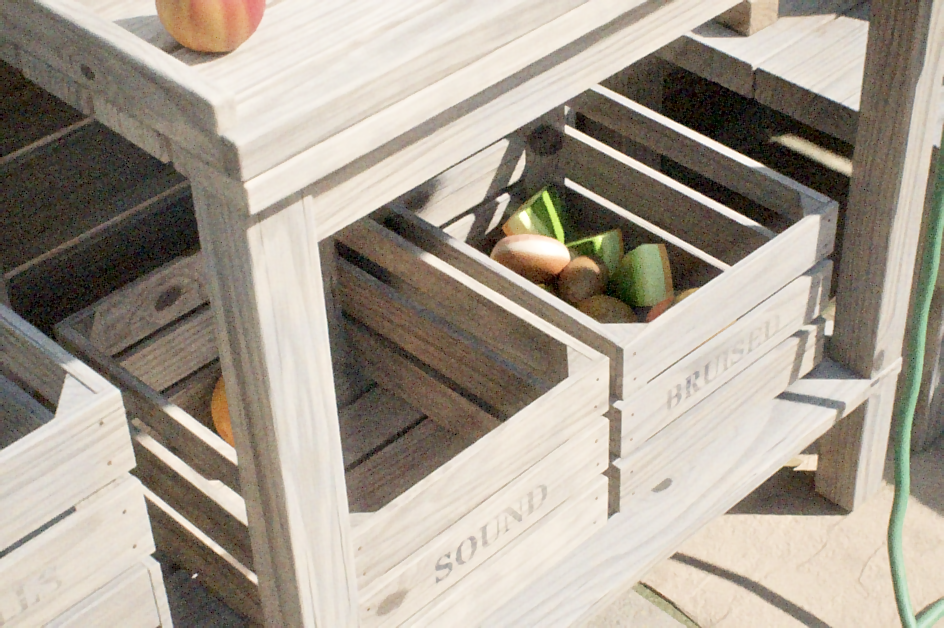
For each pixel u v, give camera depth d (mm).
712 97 2534
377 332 1867
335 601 1323
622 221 1964
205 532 1576
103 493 1149
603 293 1897
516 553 1578
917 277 1911
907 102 1631
